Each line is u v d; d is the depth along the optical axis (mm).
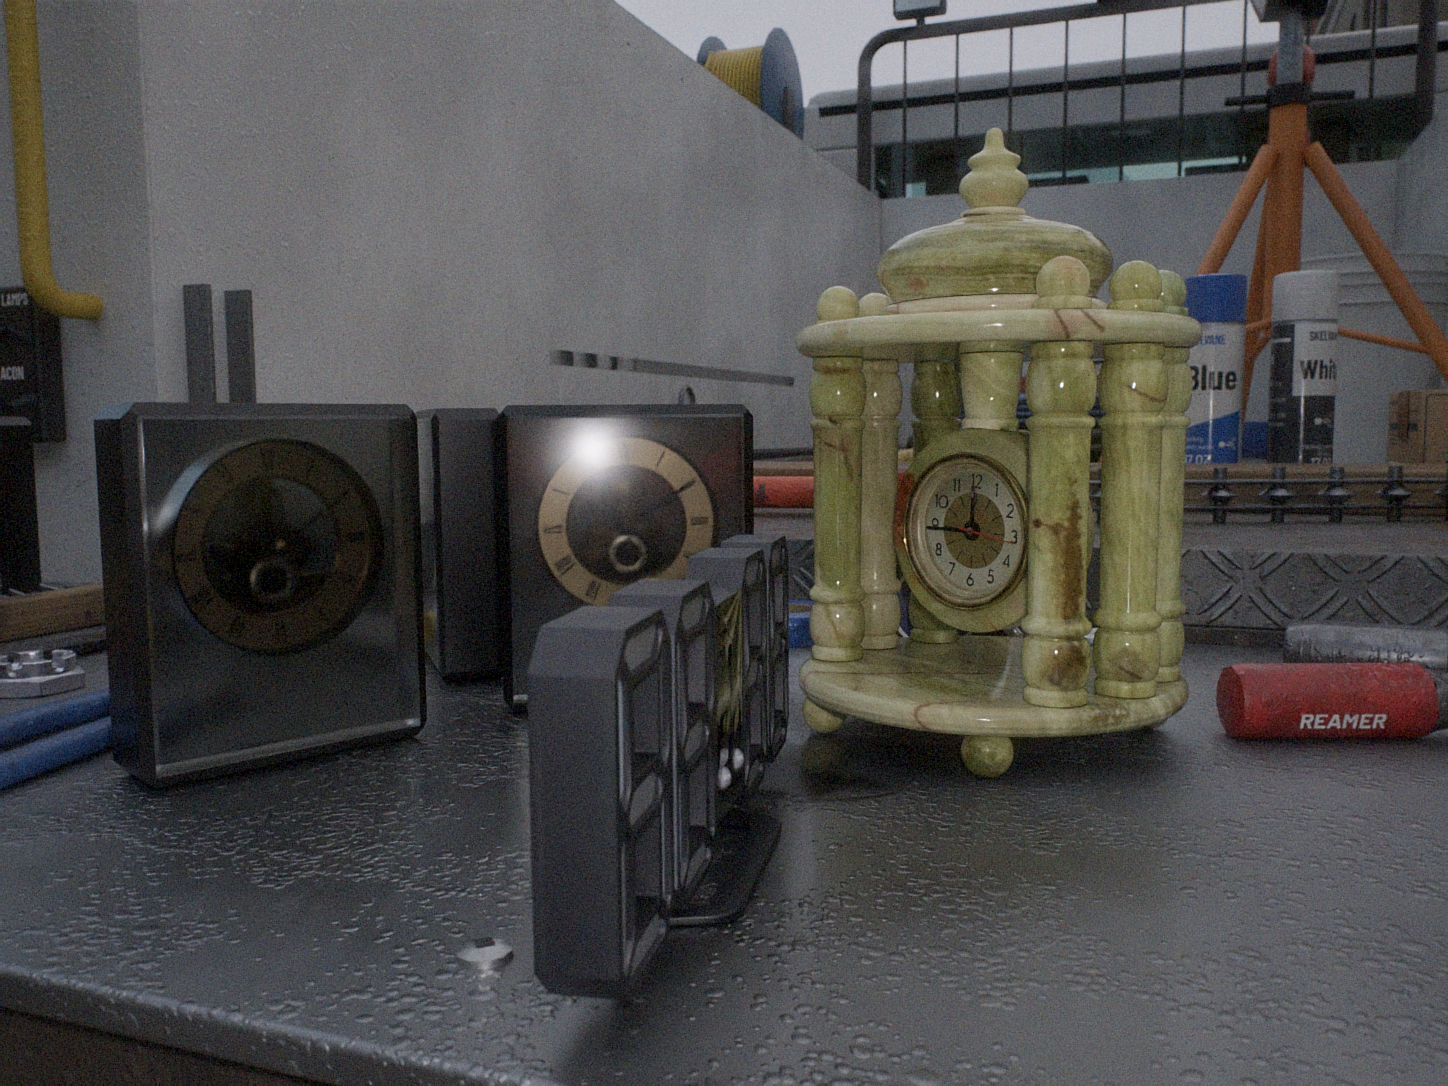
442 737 542
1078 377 448
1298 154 1668
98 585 867
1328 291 1237
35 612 812
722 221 2314
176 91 1058
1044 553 459
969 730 461
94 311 1055
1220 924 333
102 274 1059
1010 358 516
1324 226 3108
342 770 491
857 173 3511
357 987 300
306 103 1214
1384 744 517
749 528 592
